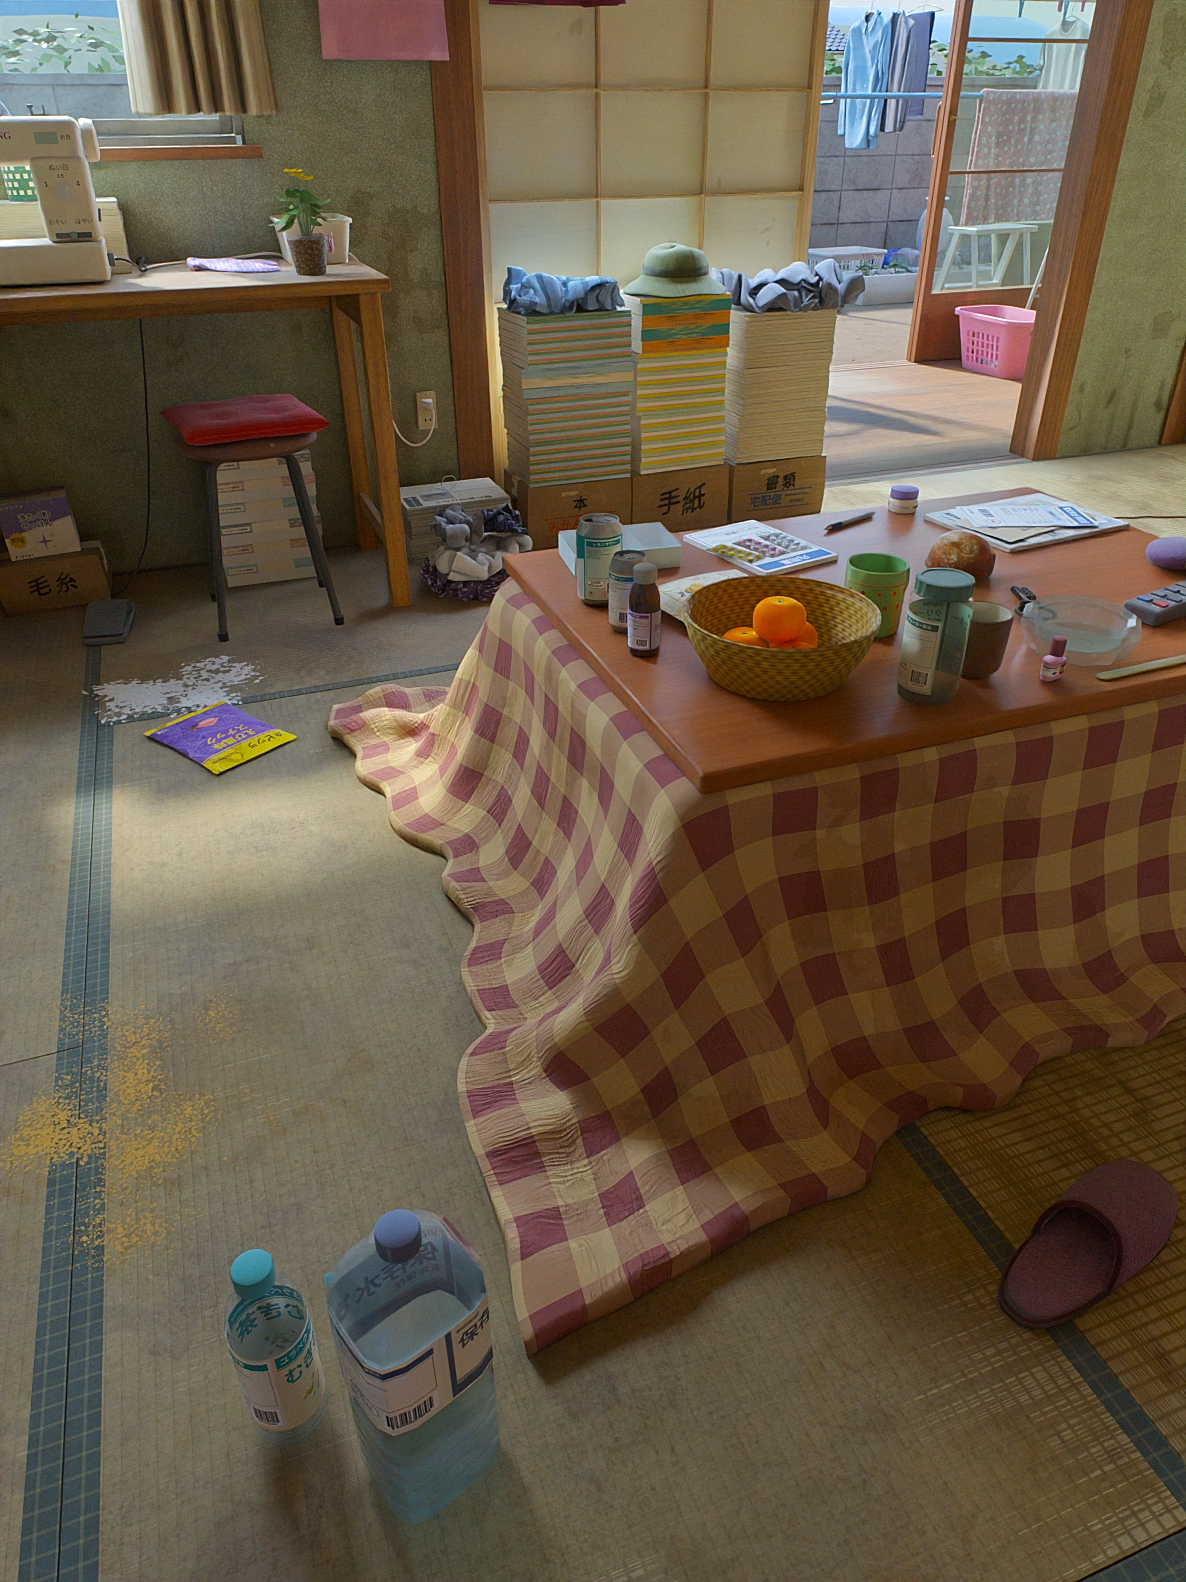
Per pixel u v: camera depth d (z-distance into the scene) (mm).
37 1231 1117
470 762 1729
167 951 1497
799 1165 1151
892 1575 844
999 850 1336
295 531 2684
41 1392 974
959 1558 854
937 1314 1029
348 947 1501
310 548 2621
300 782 1883
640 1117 1210
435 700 2093
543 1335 992
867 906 1271
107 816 1795
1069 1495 892
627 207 2868
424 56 2414
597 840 1356
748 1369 986
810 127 2869
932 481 3433
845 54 6388
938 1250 1088
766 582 1416
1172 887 1450
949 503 1957
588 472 2856
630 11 2613
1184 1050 1319
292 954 1489
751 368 2875
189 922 1552
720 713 1265
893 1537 867
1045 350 3479
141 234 2455
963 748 1262
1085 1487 897
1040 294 3454
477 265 2724
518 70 2592
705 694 1308
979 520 1827
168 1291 1058
